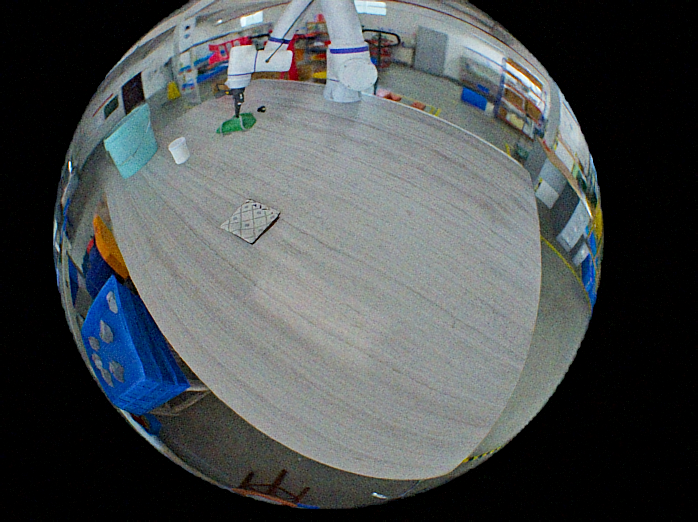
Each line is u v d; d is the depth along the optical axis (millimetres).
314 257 479
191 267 459
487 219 545
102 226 1050
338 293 433
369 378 337
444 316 398
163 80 6036
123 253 472
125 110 4987
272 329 390
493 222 539
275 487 328
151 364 427
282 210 554
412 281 445
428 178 632
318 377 340
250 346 369
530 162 1520
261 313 407
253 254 482
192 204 574
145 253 476
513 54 2069
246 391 316
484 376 306
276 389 324
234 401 300
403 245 496
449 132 834
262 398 311
